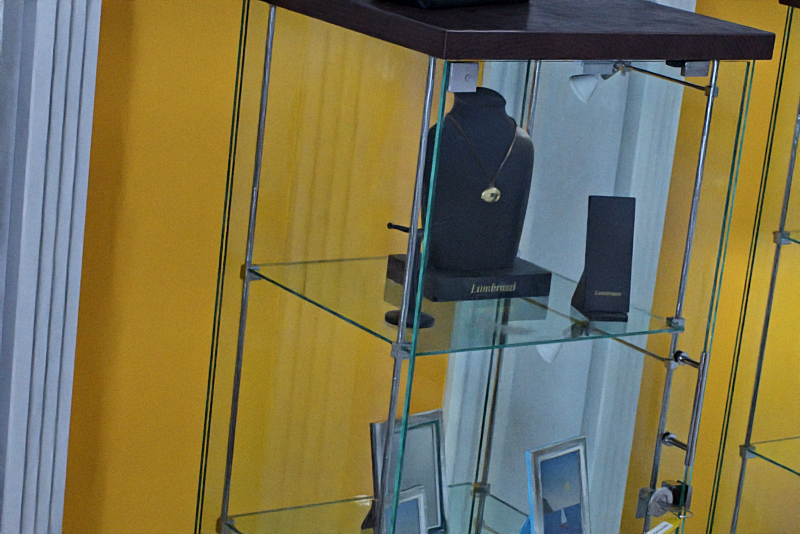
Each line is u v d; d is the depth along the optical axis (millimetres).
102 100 2524
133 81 2540
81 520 2666
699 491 3292
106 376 2630
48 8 2328
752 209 3192
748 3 3074
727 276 3200
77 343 2594
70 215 2428
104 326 2609
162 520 2735
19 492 2472
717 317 3212
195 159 2618
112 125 2540
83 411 2624
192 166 2618
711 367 3233
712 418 3265
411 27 2135
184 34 2562
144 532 2725
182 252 2644
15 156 2387
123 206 2579
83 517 2666
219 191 2650
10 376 2431
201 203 2640
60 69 2364
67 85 2381
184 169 2613
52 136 2381
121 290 2609
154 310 2643
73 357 2487
